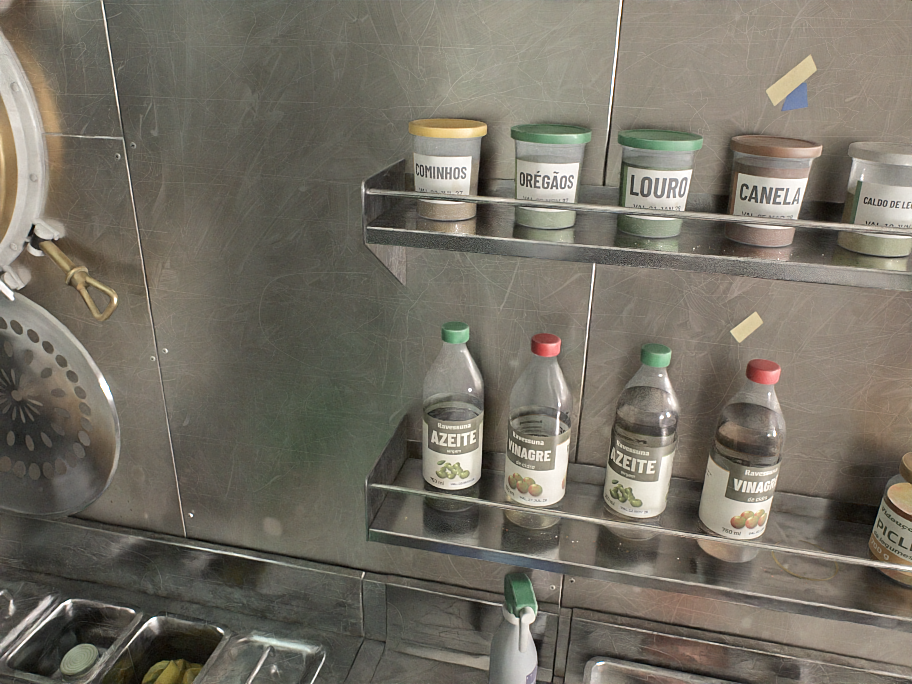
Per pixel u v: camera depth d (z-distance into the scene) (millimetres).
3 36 940
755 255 700
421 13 817
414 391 1008
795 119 772
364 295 969
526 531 902
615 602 1073
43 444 376
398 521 914
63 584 1281
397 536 893
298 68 871
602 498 969
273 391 1064
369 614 1164
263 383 1063
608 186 839
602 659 1077
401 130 873
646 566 848
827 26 733
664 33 770
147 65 911
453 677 1120
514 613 935
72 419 365
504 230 762
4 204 979
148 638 1206
